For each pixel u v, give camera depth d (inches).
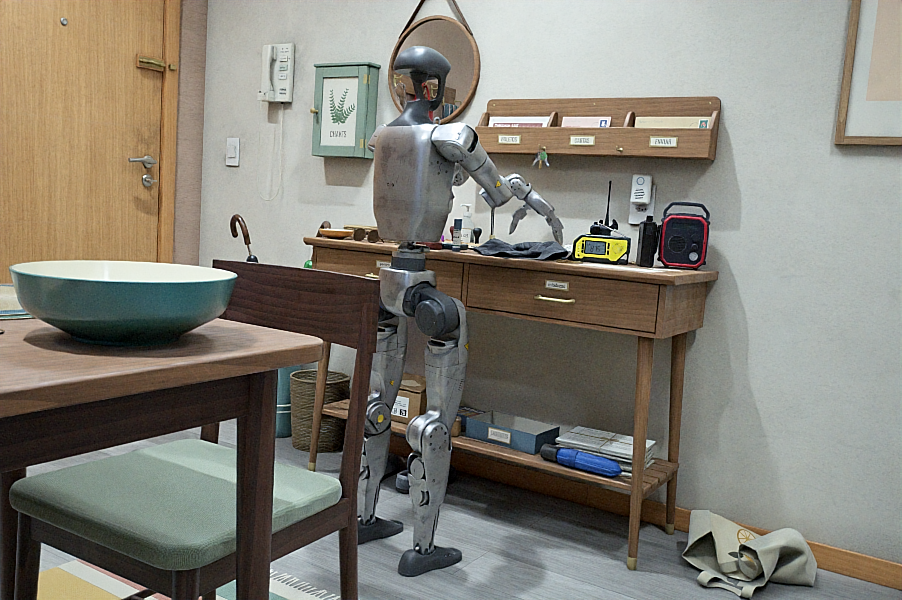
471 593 79.18
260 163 133.34
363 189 122.31
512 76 107.88
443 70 80.48
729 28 92.83
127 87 126.98
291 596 75.76
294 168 129.44
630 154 96.76
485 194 82.13
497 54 108.87
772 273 91.96
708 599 81.43
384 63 118.84
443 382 80.99
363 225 116.59
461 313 80.77
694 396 97.53
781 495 92.90
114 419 34.04
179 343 37.84
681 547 94.07
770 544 84.28
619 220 101.20
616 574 85.70
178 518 45.93
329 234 106.63
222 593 75.42
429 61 79.21
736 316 94.35
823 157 88.43
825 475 90.28
